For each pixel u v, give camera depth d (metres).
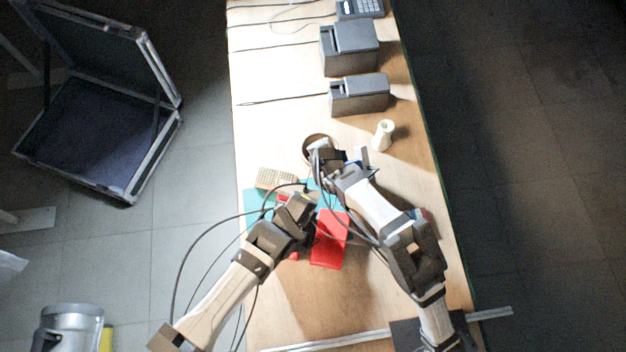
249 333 1.068
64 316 1.662
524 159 2.259
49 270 2.059
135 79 2.244
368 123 1.316
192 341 0.629
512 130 2.333
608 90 2.430
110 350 1.844
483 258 2.044
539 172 2.226
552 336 1.894
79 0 2.800
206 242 2.103
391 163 1.258
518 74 2.488
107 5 2.777
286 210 0.786
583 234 2.084
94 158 2.279
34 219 2.164
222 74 2.528
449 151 2.287
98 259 2.077
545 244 2.067
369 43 1.291
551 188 2.188
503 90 2.444
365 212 0.831
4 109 2.453
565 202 2.155
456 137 2.322
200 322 0.646
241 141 1.298
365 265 1.134
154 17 2.726
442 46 2.585
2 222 2.160
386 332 1.048
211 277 2.031
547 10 2.689
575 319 1.922
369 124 1.315
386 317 1.078
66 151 2.300
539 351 1.870
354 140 1.292
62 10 1.846
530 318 1.927
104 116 2.389
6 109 2.453
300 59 1.424
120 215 2.170
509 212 2.138
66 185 2.246
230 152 2.309
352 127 1.311
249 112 1.341
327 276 1.124
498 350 1.874
